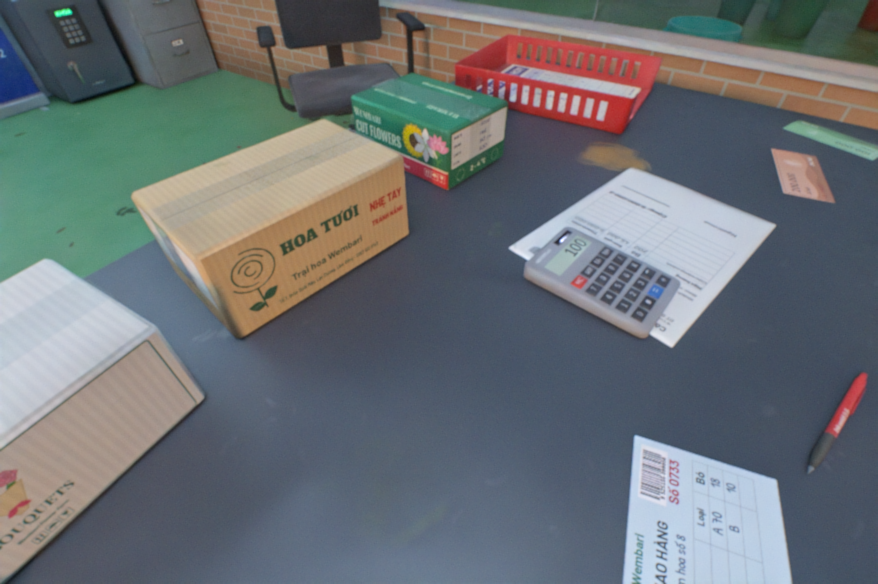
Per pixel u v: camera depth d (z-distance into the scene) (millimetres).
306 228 415
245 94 2918
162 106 2792
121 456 320
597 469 330
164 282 485
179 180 432
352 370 398
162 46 2901
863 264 497
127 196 2010
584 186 623
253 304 413
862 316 439
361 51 2407
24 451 258
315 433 354
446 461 336
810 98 1411
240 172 442
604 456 338
